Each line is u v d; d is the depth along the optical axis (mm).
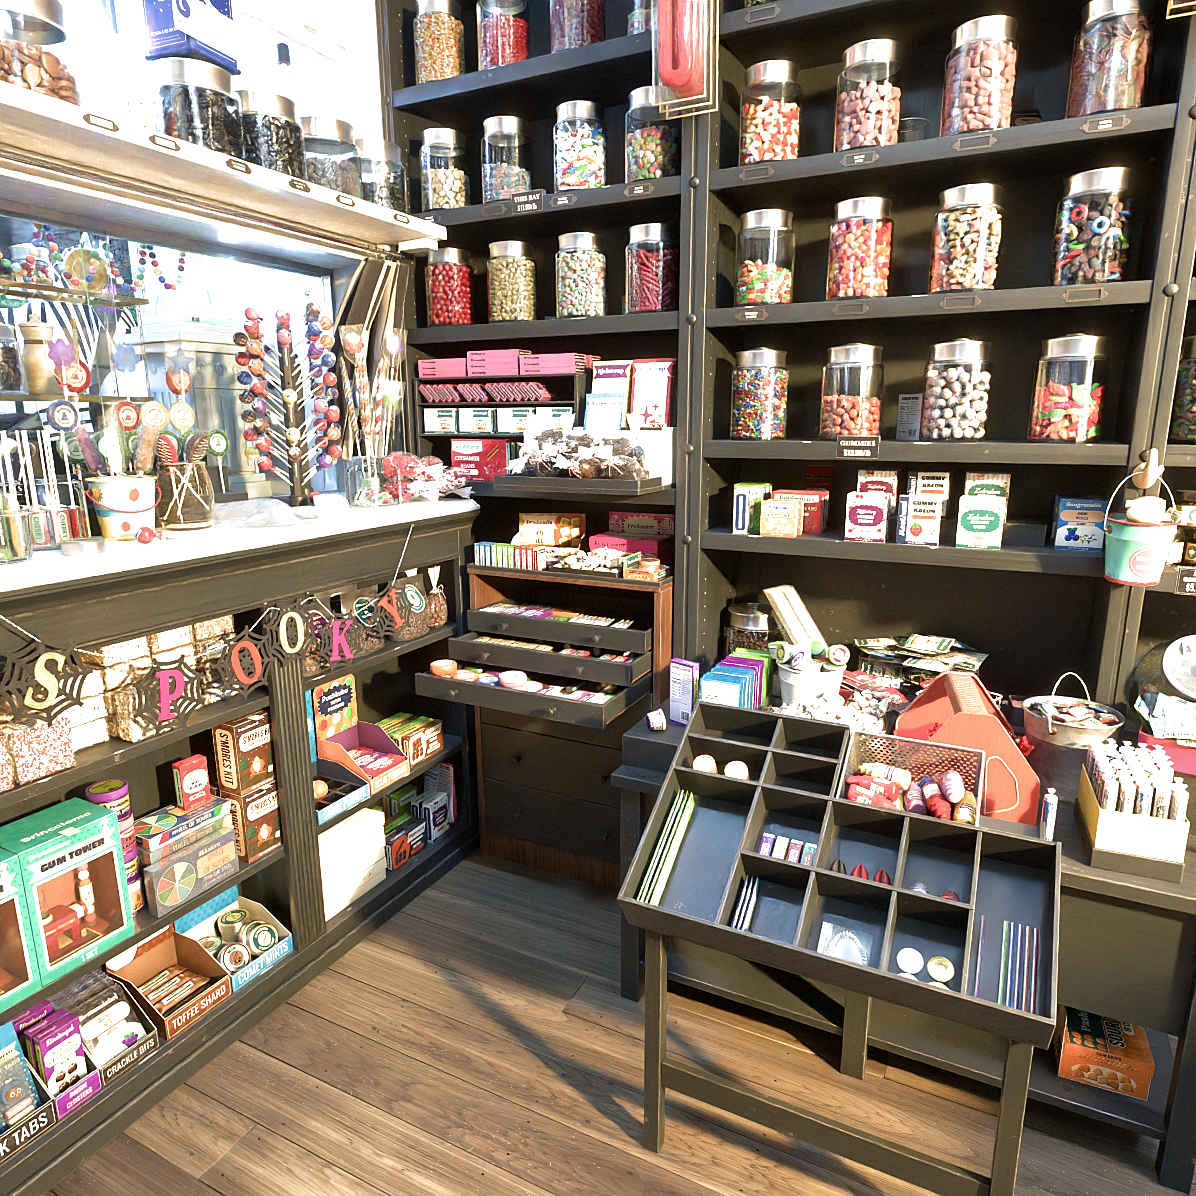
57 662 1284
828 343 2052
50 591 1264
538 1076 1613
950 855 1287
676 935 1298
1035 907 1199
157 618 1463
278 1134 1486
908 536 1773
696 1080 1378
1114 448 1562
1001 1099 1136
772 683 1906
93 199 1543
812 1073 1618
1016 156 1640
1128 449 1552
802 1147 1454
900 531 1778
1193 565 1629
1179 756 1431
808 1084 1591
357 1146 1459
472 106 2176
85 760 1408
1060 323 1820
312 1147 1457
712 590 2109
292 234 1935
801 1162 1425
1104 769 1364
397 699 2419
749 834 1341
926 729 1717
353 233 2061
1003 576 1977
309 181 1815
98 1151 1451
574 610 2328
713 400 1974
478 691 1954
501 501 2598
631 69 1948
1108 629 1624
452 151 2226
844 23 1724
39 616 1283
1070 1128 1491
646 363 1999
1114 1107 1416
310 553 1759
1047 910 1191
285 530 1674
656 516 2279
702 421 1921
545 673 2025
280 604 1715
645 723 1801
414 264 2267
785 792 1361
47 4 1273
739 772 1419
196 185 1633
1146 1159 1428
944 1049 1547
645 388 2000
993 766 1446
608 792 2174
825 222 1999
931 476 1818
